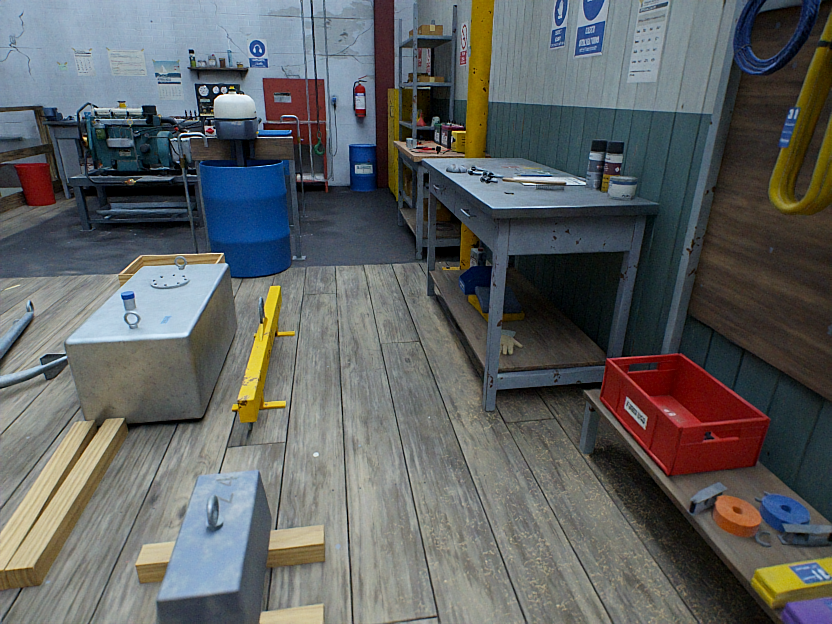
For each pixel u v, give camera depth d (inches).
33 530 59.09
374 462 74.94
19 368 98.75
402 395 91.60
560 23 107.02
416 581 56.75
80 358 75.11
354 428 82.47
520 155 133.57
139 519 64.43
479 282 117.62
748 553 48.12
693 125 69.75
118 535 62.10
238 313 124.49
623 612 53.62
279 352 106.16
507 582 56.75
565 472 73.43
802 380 54.15
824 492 53.34
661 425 58.39
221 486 54.87
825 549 48.66
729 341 65.27
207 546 47.62
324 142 265.56
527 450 77.87
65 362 97.50
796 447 56.37
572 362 88.76
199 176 151.55
